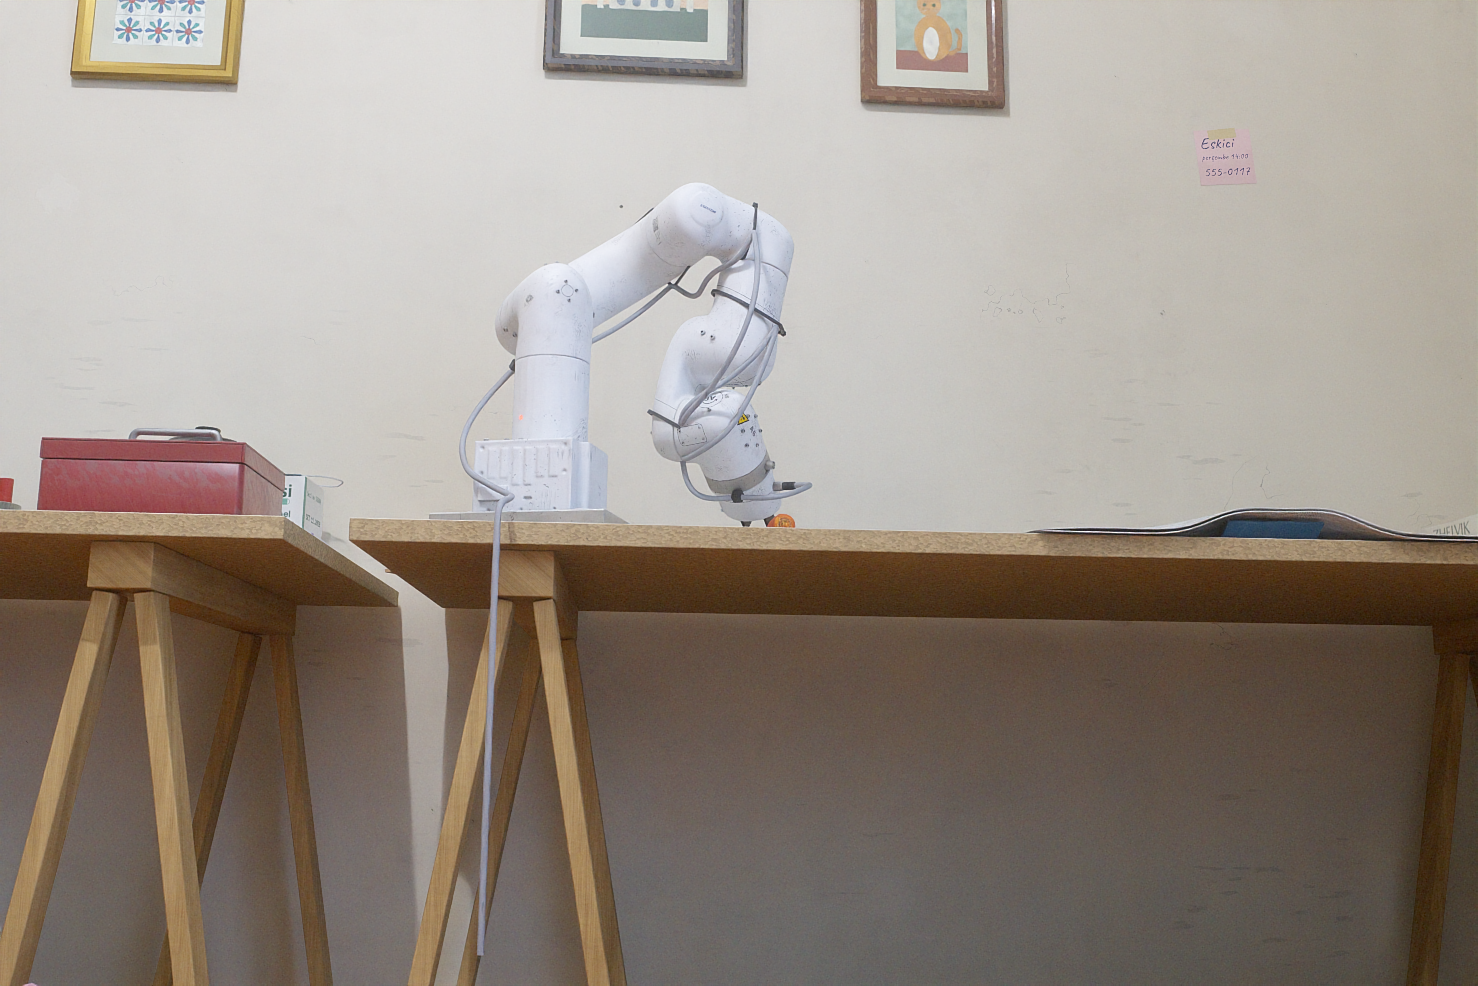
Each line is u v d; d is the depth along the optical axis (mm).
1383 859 2036
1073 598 1762
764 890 1969
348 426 2042
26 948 1317
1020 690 2042
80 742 1353
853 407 2098
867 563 1455
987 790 2014
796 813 1991
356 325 2068
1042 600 1790
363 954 1918
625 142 2146
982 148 2184
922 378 2113
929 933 1975
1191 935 1999
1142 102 2216
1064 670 2052
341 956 1916
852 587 1671
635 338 2094
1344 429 2145
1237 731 2054
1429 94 2254
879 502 2076
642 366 2087
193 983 1306
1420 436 2152
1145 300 2159
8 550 1442
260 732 1960
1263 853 2026
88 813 1925
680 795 1984
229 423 2031
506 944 1933
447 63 2148
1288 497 2121
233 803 1941
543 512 1379
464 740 1361
